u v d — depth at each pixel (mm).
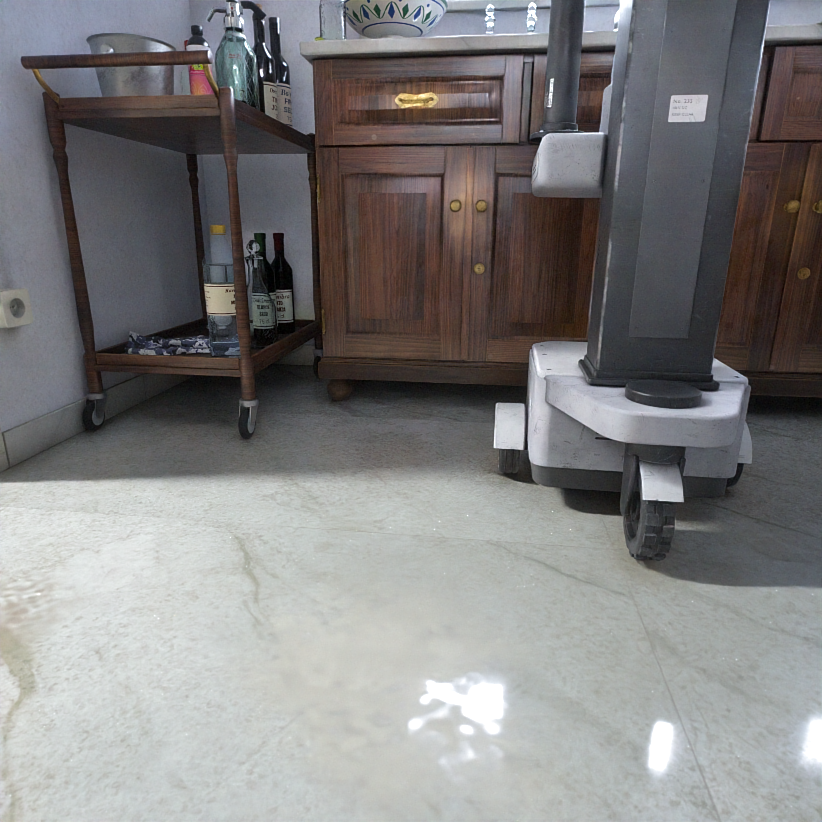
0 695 622
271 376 1966
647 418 767
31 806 503
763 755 557
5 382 1200
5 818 493
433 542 931
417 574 845
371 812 500
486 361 1590
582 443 978
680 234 822
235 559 880
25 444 1245
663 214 818
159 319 1758
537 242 1469
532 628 732
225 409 1606
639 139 799
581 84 1362
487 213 1464
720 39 751
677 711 607
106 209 1493
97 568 854
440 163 1445
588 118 1382
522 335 1546
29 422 1255
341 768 540
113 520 994
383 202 1489
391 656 681
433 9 1531
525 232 1466
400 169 1461
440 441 1374
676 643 707
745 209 1388
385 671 658
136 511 1026
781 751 561
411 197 1477
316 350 1943
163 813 498
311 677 649
